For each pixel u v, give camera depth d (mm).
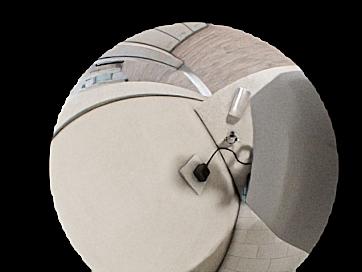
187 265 118
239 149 324
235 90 192
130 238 76
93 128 62
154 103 170
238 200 463
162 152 166
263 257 124
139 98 137
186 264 118
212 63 516
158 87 175
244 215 377
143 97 146
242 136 286
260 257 133
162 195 144
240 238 278
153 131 158
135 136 127
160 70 763
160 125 174
